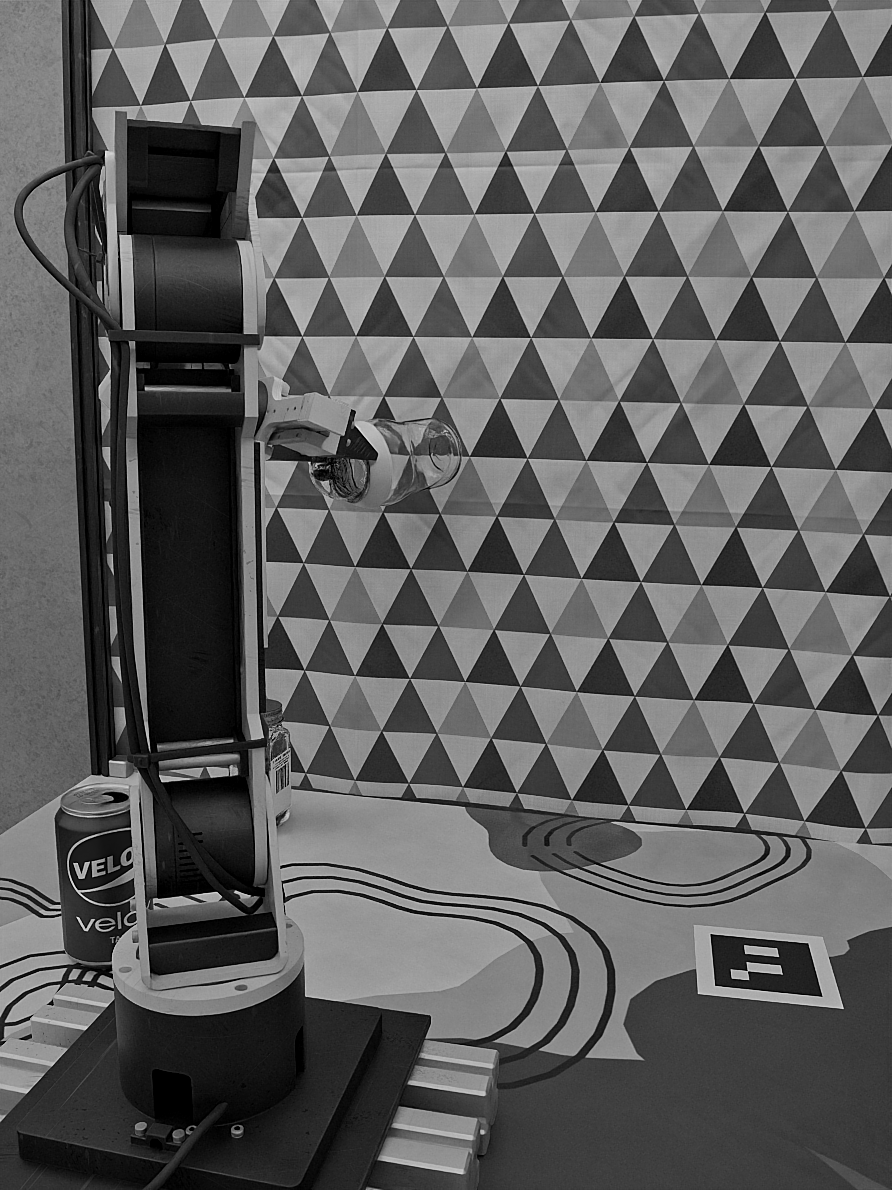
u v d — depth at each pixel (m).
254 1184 0.445
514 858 0.907
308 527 1.010
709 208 0.878
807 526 0.911
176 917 0.528
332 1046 0.541
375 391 0.967
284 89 0.938
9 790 1.329
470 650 1.001
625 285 0.905
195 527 0.513
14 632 1.285
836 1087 0.603
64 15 0.938
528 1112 0.581
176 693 0.524
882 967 0.735
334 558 1.007
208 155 0.476
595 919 0.802
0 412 1.234
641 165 0.884
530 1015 0.675
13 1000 0.676
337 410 0.744
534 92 0.895
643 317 0.907
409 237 0.938
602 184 0.894
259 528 0.492
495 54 0.896
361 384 0.969
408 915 0.804
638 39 0.866
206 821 0.495
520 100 0.899
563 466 0.947
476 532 0.979
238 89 0.941
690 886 0.859
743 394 0.903
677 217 0.885
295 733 1.053
